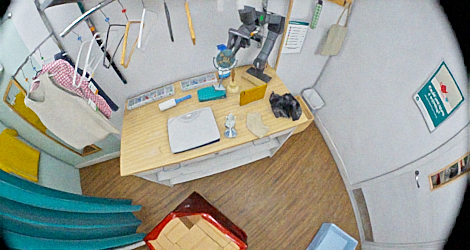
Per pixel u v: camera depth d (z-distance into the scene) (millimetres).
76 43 396
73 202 430
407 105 431
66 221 336
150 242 766
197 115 764
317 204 1240
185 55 816
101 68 623
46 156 821
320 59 1159
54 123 393
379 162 788
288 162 1505
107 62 615
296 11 677
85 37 409
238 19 690
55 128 415
